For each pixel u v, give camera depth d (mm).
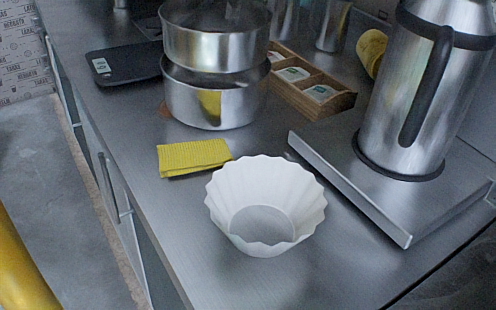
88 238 1483
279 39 897
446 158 537
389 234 448
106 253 1438
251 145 581
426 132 448
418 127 396
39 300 536
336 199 505
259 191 483
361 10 939
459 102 422
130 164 528
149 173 517
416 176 499
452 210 460
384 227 452
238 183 468
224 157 533
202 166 523
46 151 1859
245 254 427
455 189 487
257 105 604
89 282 1337
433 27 375
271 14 565
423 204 462
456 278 420
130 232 1028
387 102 457
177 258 416
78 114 1288
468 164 531
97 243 1469
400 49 419
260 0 946
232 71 539
